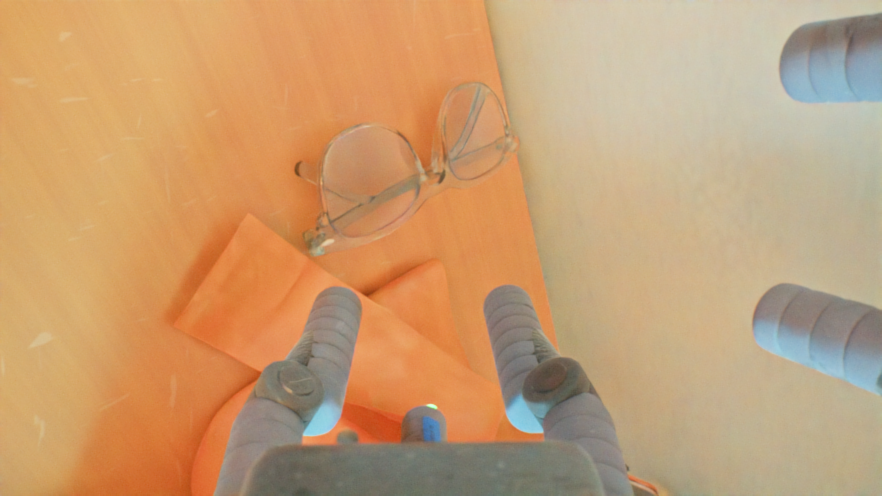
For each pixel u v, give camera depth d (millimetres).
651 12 323
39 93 188
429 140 319
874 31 97
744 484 471
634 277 427
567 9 351
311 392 129
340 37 267
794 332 114
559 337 510
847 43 101
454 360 301
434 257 335
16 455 198
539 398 127
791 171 323
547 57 375
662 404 479
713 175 351
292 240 265
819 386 384
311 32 256
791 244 345
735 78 315
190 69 221
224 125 234
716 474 484
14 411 195
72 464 211
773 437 428
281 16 245
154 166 217
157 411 231
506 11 376
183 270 230
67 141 195
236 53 233
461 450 57
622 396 502
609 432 118
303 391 128
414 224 320
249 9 234
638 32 333
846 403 378
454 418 295
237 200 242
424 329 306
